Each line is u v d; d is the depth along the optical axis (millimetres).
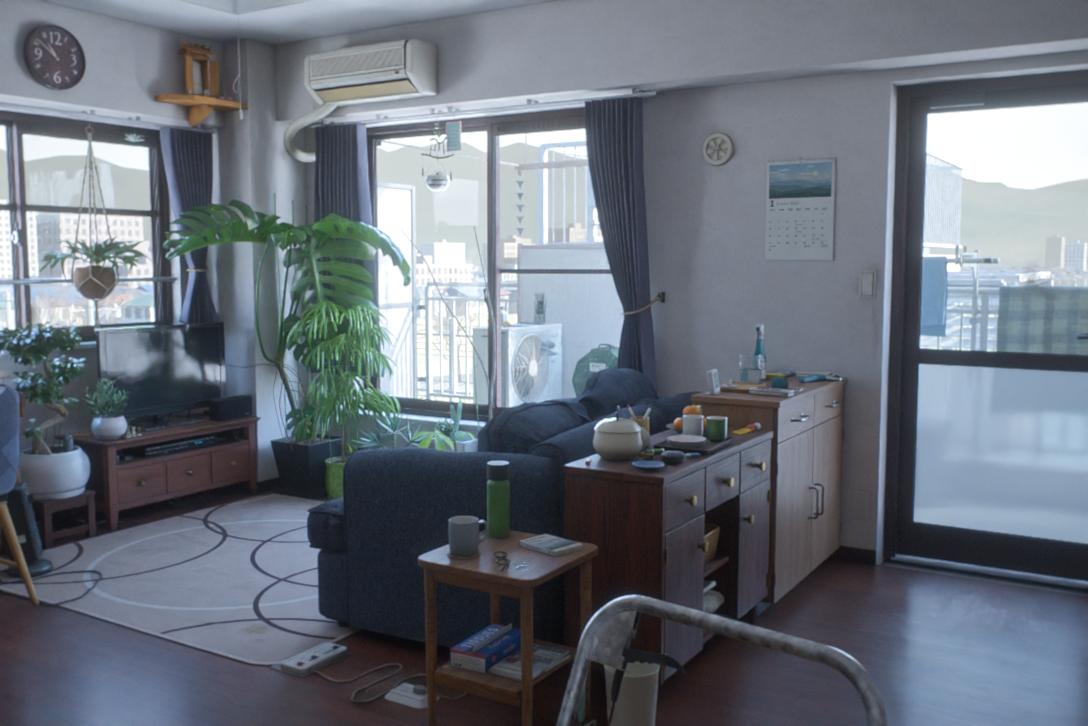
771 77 4327
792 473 3764
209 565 4297
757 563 3513
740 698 3008
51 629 3575
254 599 3863
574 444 3212
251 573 4186
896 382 4356
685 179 4659
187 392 5399
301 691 3059
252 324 5623
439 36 5041
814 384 4085
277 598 3875
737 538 3348
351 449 5512
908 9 3875
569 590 3001
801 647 1139
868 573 4211
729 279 4586
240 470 5551
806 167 4355
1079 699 2997
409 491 3303
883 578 4145
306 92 5540
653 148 4730
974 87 4100
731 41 4254
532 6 4747
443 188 5260
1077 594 4003
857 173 4250
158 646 3417
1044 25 3638
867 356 4289
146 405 5185
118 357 5032
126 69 5068
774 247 4457
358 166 5458
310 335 5247
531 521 3100
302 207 5881
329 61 5158
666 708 2941
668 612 1259
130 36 5078
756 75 4281
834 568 4280
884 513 4427
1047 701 2984
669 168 4696
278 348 5482
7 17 4541
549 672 2737
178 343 5334
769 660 3294
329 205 5576
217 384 5568
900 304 4321
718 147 4540
